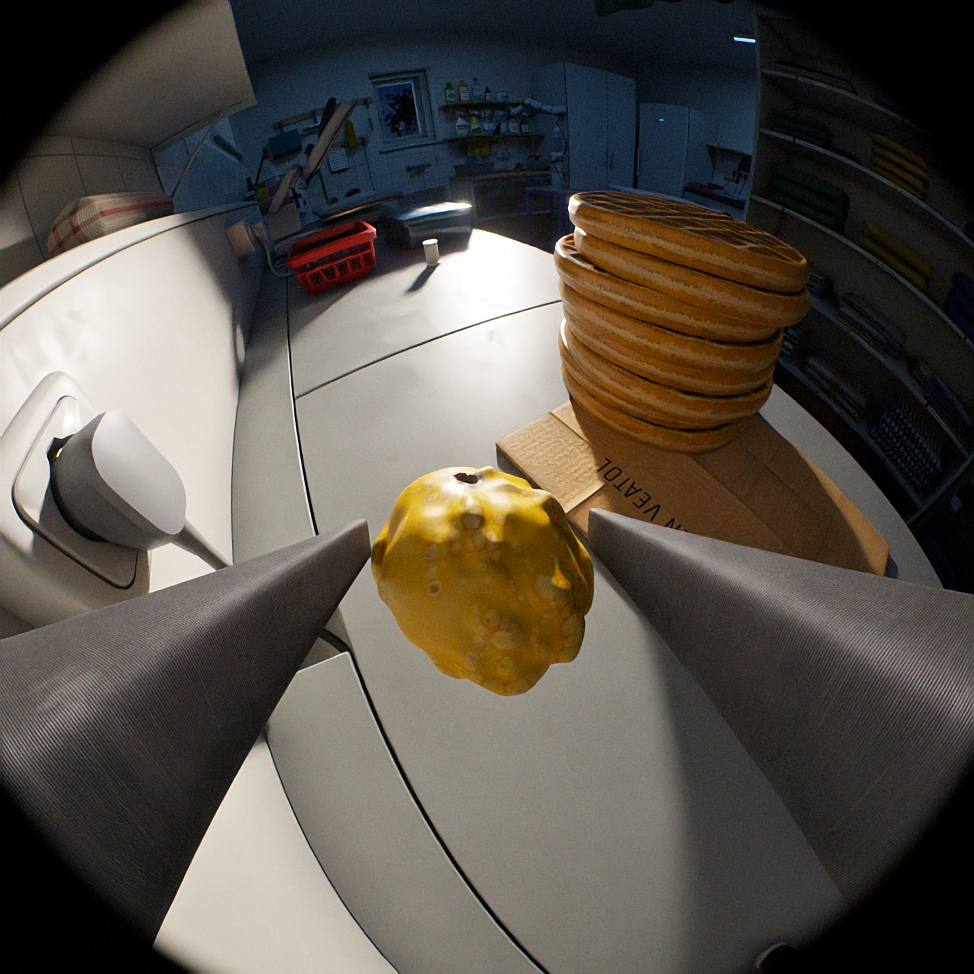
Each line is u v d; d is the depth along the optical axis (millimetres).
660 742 126
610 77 1486
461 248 562
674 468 217
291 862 79
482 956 55
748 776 100
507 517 85
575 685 151
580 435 242
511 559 79
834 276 807
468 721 145
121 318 130
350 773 129
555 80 1558
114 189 155
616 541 80
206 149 546
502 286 423
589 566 100
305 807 114
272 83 1009
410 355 334
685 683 141
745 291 122
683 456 223
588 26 928
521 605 77
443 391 292
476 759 133
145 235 148
